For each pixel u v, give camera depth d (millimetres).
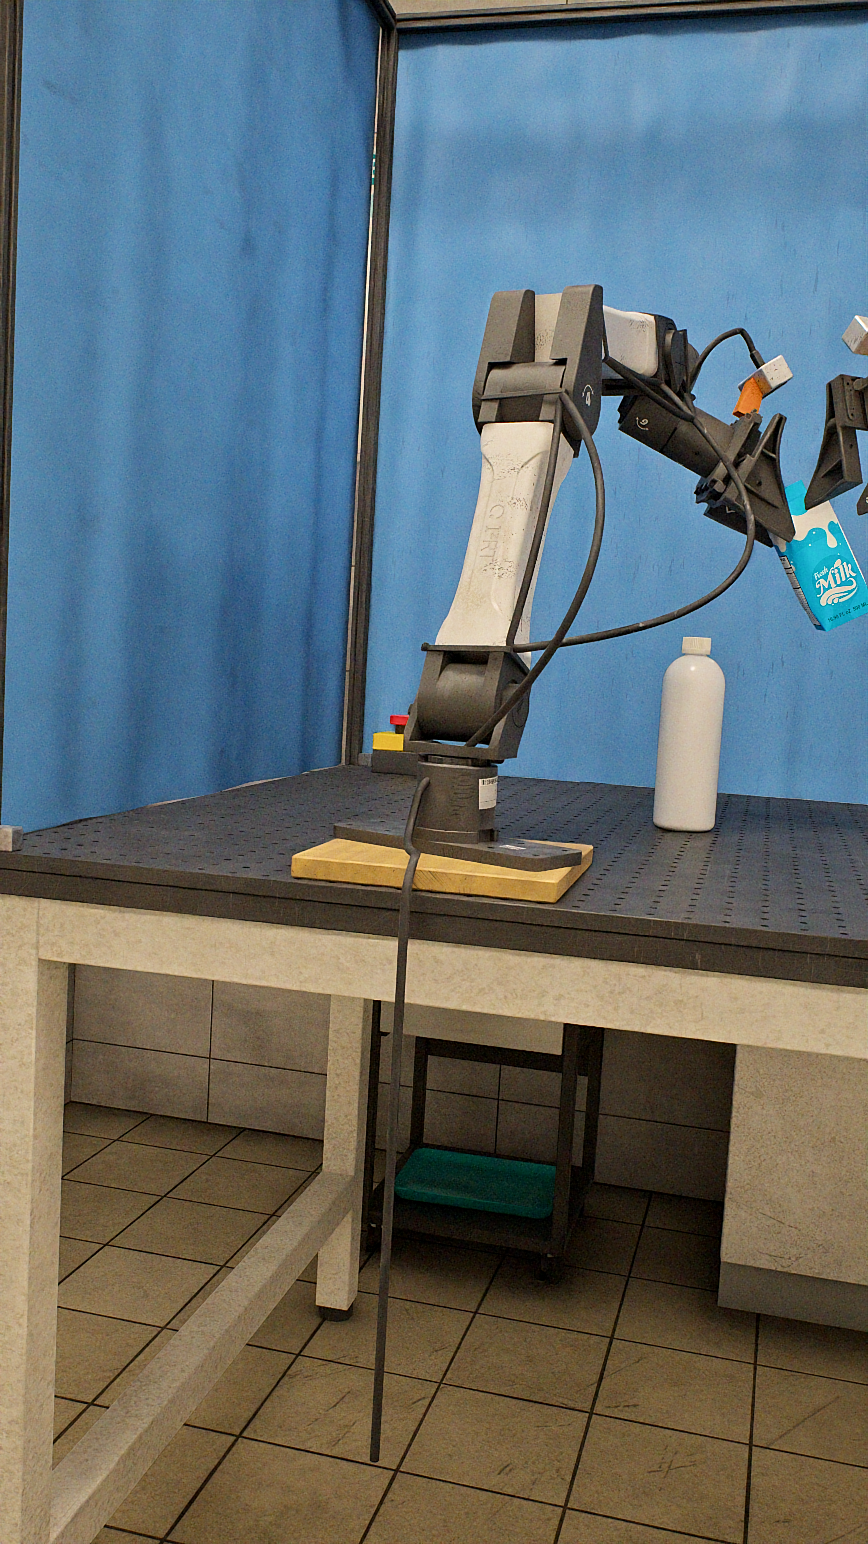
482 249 1843
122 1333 1880
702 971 898
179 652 1375
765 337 1762
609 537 1835
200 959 985
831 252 1736
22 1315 1044
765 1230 1964
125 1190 2364
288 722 1693
